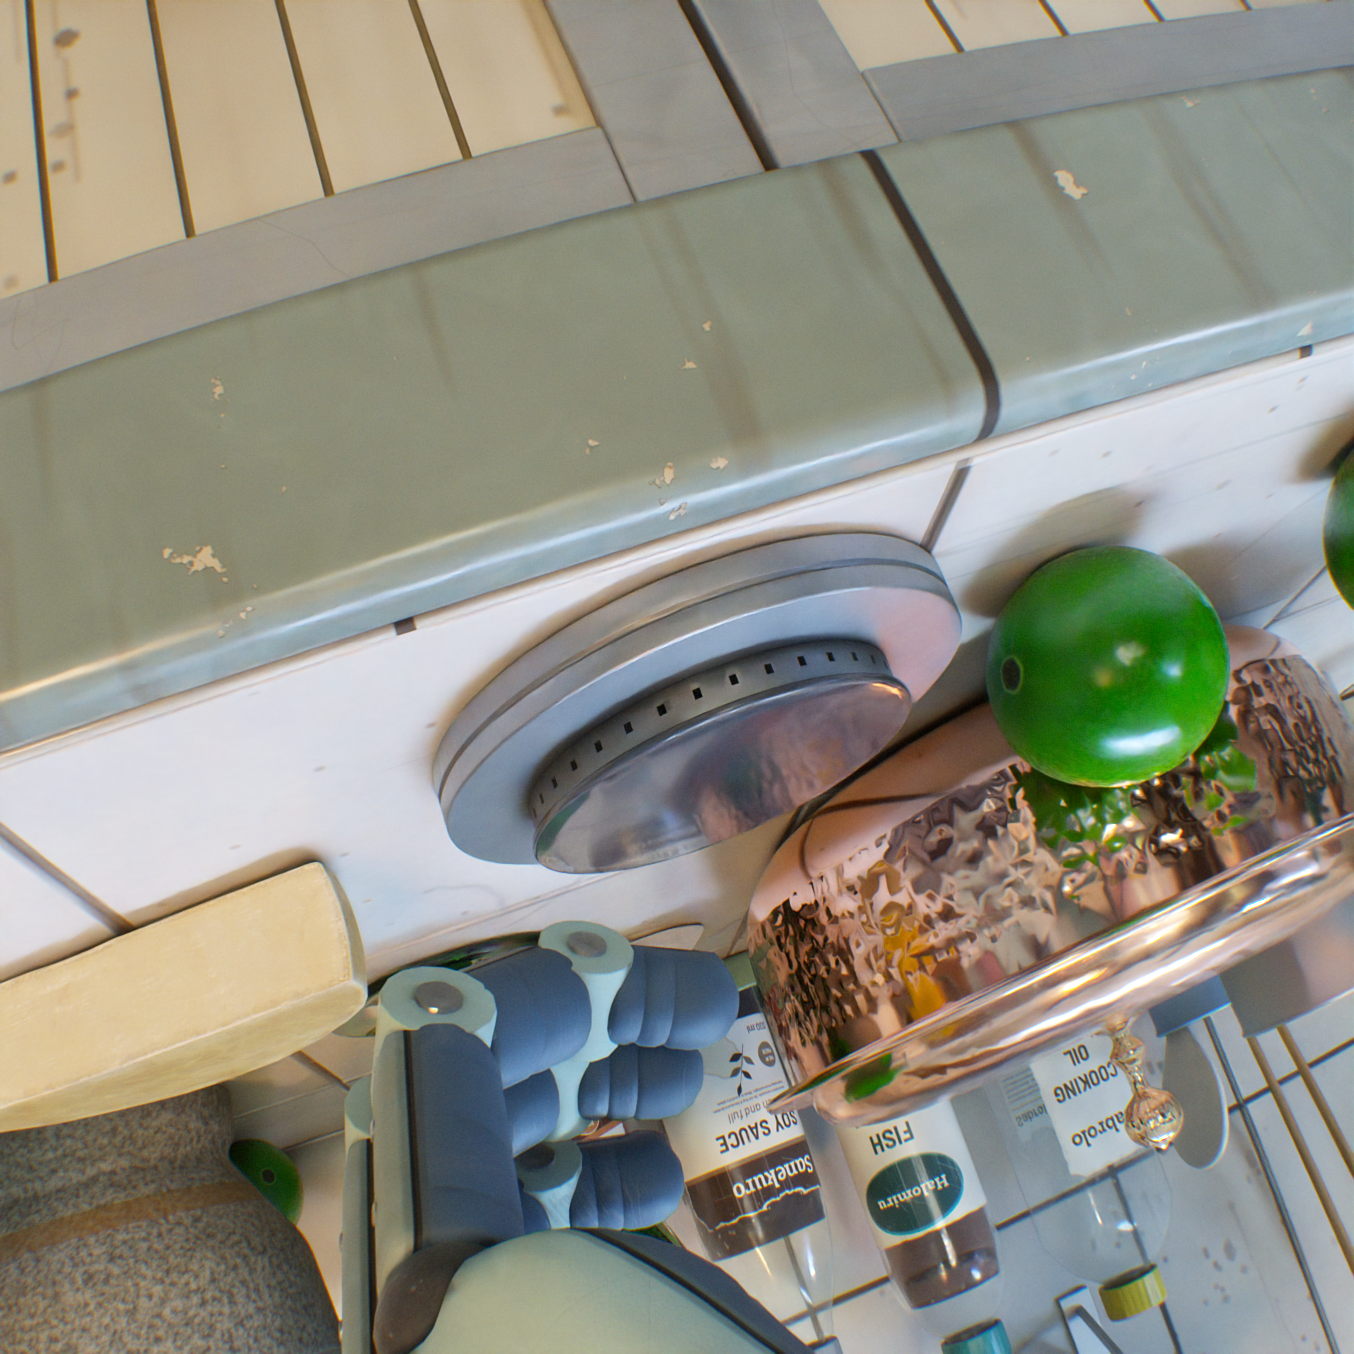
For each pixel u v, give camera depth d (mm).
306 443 212
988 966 345
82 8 282
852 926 375
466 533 208
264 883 296
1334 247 244
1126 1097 628
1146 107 256
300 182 261
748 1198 598
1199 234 242
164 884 283
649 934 519
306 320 222
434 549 207
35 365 237
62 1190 414
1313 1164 685
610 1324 87
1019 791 350
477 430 215
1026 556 300
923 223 238
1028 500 271
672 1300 90
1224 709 352
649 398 219
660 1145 164
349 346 220
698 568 238
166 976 292
